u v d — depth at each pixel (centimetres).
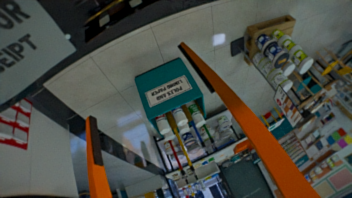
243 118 5.3
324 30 248.1
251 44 193.0
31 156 114.2
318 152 538.1
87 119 9.6
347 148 516.2
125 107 219.9
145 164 432.4
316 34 249.0
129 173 451.0
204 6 144.2
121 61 161.5
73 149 250.7
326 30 250.7
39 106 150.9
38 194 104.0
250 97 346.3
